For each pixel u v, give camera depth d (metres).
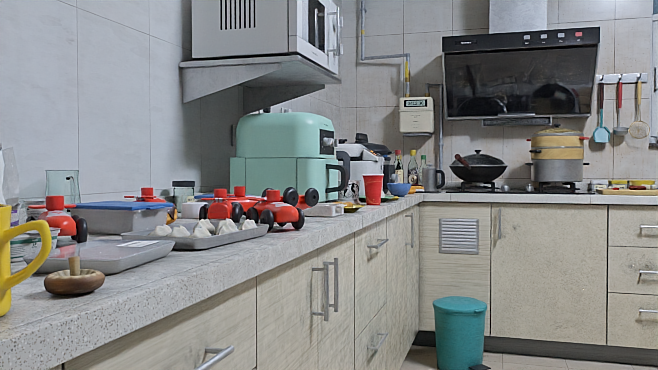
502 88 3.227
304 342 1.244
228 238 1.012
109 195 1.511
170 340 0.734
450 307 2.676
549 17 3.376
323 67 2.016
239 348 0.930
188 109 1.893
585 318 2.826
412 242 2.582
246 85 2.231
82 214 1.387
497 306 2.941
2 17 1.184
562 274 2.851
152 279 0.704
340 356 1.531
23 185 1.238
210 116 2.037
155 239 0.964
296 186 1.840
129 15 1.588
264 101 2.262
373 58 3.607
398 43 3.627
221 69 1.808
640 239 2.750
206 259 0.856
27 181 1.248
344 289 1.567
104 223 1.409
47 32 1.301
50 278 0.606
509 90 3.224
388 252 2.195
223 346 0.876
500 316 2.938
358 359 1.730
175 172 1.819
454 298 2.794
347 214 1.670
